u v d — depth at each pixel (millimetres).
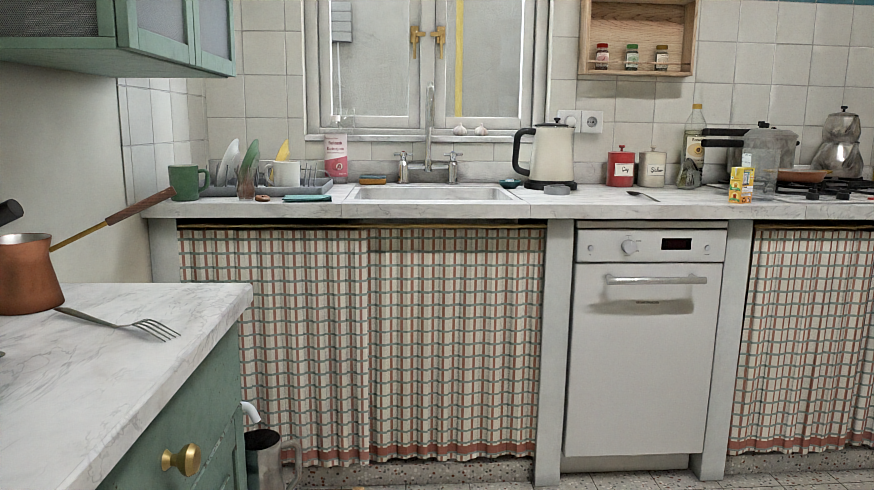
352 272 1733
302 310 1750
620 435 1867
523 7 2265
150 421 530
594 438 1864
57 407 499
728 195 1957
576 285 1764
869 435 1971
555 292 1776
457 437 1876
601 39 2199
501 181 2063
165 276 1697
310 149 2218
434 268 1770
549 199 1792
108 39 882
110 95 1449
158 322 681
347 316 1765
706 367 1840
